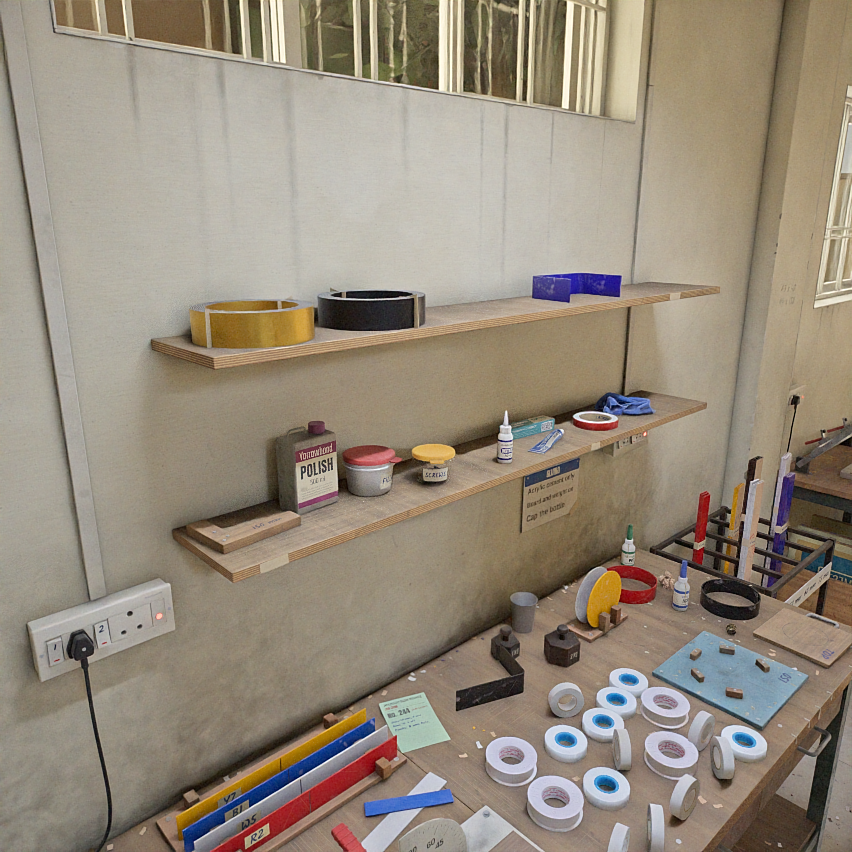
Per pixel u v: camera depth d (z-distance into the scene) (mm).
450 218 1465
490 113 1480
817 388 3179
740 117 2198
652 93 1840
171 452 1156
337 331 1156
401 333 1161
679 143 1994
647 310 2063
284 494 1239
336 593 1466
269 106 1147
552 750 1386
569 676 1635
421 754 1399
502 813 1260
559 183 1677
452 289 1511
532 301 1563
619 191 1848
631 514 2252
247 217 1161
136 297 1067
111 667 1163
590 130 1715
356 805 1279
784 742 1429
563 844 1198
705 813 1260
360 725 1389
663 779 1336
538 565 1953
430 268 1456
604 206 1817
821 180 2701
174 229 1084
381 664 1603
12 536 1018
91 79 966
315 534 1160
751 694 1554
